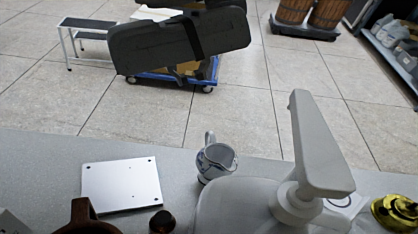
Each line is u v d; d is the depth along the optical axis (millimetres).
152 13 1936
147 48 358
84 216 351
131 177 569
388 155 1977
